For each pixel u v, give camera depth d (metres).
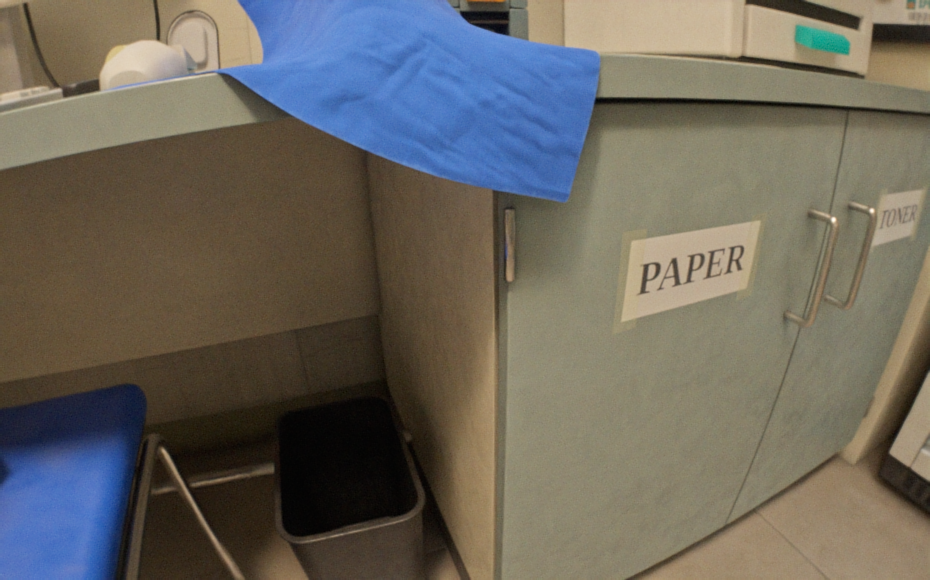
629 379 0.412
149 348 0.787
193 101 0.211
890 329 0.637
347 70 0.226
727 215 0.380
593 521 0.490
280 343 0.942
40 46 0.594
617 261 0.354
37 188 0.623
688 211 0.362
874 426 0.761
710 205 0.368
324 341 0.975
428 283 0.532
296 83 0.218
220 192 0.739
